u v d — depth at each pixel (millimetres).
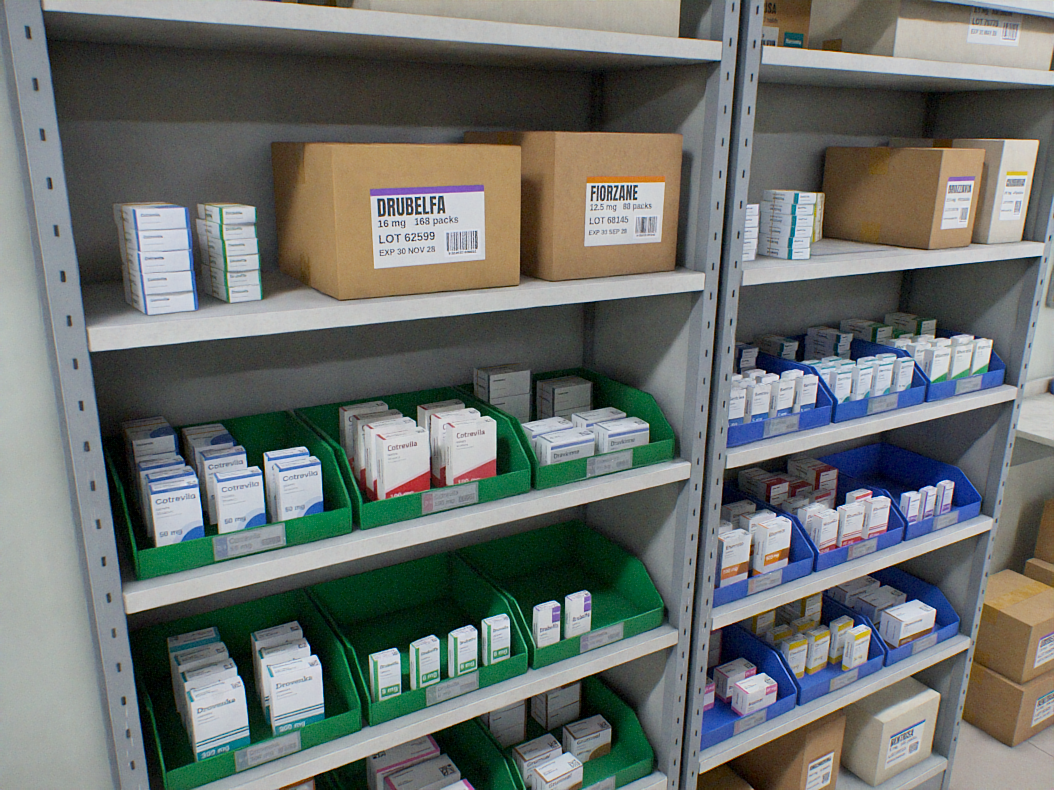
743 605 1737
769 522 1820
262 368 1455
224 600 1527
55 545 1368
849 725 2296
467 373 1665
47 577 1375
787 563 1901
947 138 2132
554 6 1217
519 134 1352
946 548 2293
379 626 1635
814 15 1730
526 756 1699
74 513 1340
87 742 1477
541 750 1717
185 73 1281
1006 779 2495
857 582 2345
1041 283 1991
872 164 1874
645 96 1534
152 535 1196
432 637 1431
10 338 1263
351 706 1375
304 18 1017
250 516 1196
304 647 1355
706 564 1641
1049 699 2669
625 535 1777
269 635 1386
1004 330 2077
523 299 1275
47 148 920
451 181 1198
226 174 1347
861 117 2044
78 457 1015
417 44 1171
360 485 1391
